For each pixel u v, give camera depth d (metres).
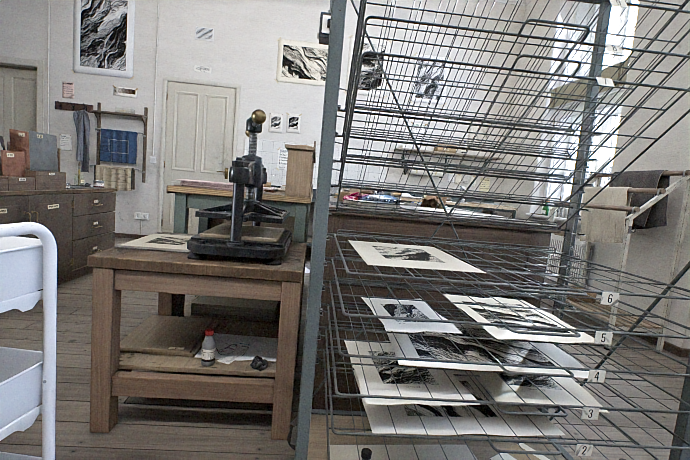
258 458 1.422
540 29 5.120
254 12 5.339
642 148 3.350
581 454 0.857
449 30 5.536
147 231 5.585
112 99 5.349
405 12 5.469
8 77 5.377
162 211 5.568
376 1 5.427
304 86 5.495
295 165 2.146
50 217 2.915
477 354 1.071
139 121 5.405
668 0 3.213
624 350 2.874
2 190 2.480
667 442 1.757
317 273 0.847
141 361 1.565
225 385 1.502
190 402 1.729
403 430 0.979
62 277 3.220
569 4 4.741
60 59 5.248
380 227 1.509
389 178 5.724
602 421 1.883
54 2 5.163
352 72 1.117
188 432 1.530
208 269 1.429
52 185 2.946
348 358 1.566
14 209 2.558
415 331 0.960
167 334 1.786
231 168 1.453
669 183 2.898
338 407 1.583
